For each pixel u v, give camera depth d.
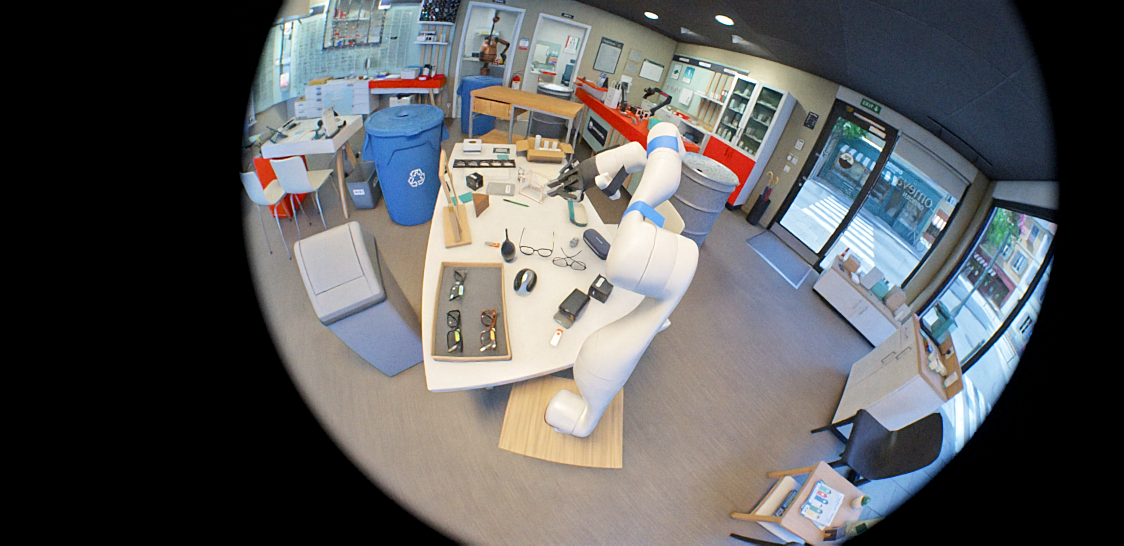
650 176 0.379
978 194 0.826
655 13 3.035
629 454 0.628
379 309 0.384
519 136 2.289
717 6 1.975
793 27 1.632
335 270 0.250
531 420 0.391
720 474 0.542
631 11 3.283
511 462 0.399
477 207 0.805
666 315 0.261
